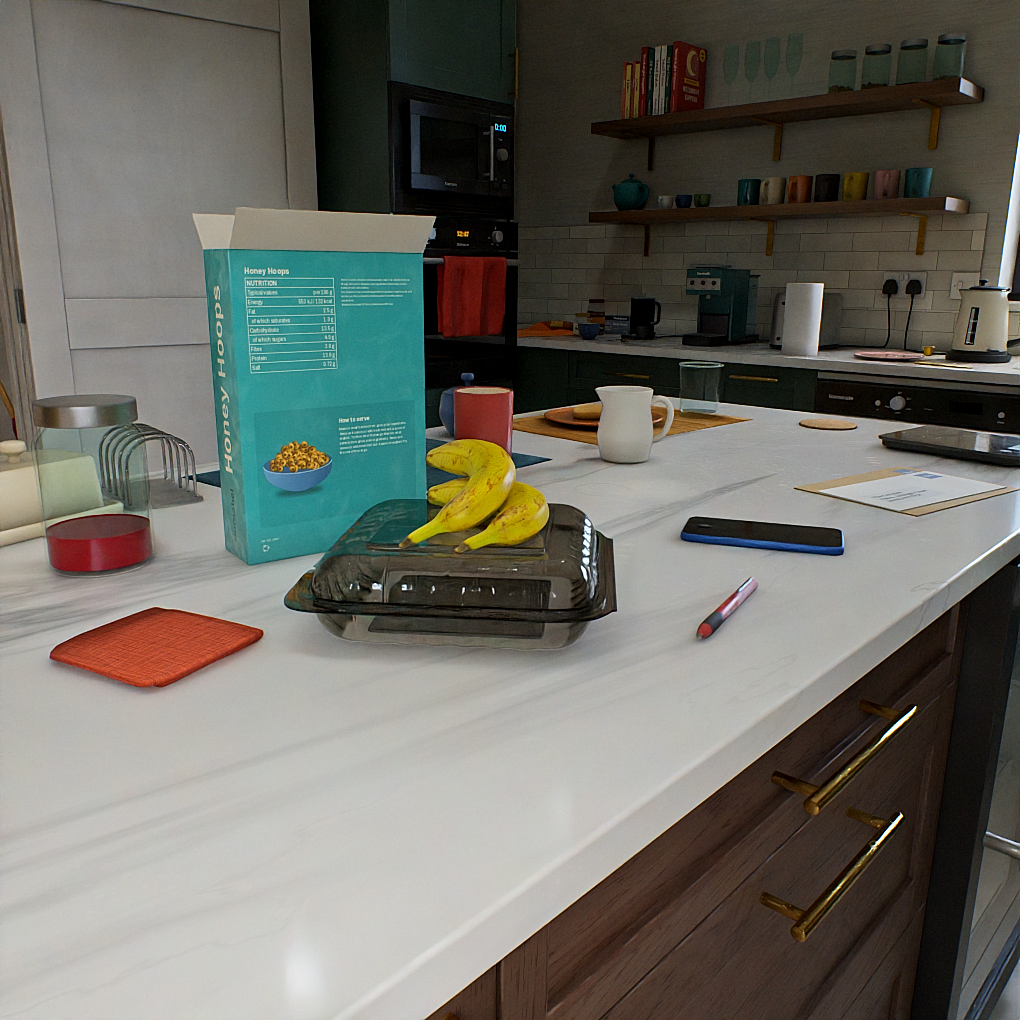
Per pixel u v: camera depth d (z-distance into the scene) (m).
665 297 3.844
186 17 2.846
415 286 0.849
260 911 0.375
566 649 0.638
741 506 1.034
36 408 0.750
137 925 0.367
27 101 2.619
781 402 2.978
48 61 2.641
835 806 0.793
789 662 0.620
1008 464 1.255
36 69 2.617
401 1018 0.347
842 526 0.956
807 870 0.769
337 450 0.838
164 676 0.570
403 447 0.878
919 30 3.024
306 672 0.598
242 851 0.414
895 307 3.229
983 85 2.930
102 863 0.404
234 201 3.054
